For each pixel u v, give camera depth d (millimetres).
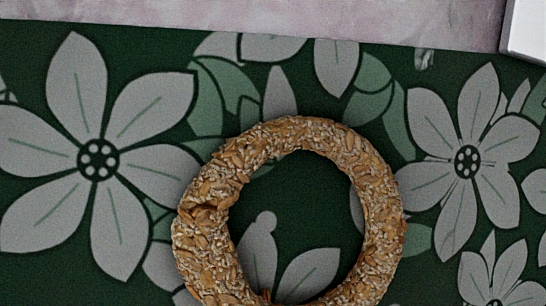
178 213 317
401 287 376
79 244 299
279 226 339
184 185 317
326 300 347
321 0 339
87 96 294
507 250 407
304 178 343
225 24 319
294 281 346
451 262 389
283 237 341
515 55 385
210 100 318
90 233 300
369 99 355
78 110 293
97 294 304
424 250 380
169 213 315
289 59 333
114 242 306
